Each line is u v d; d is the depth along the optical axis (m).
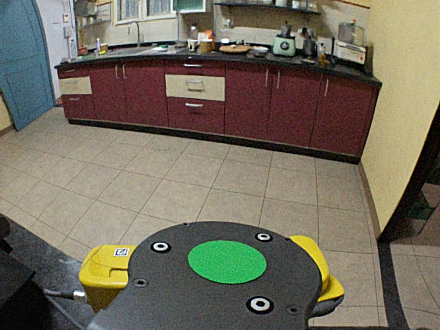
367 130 1.912
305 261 0.072
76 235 1.421
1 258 0.265
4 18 2.253
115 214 1.617
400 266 1.198
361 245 1.396
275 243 0.084
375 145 1.747
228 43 2.160
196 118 2.299
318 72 1.787
